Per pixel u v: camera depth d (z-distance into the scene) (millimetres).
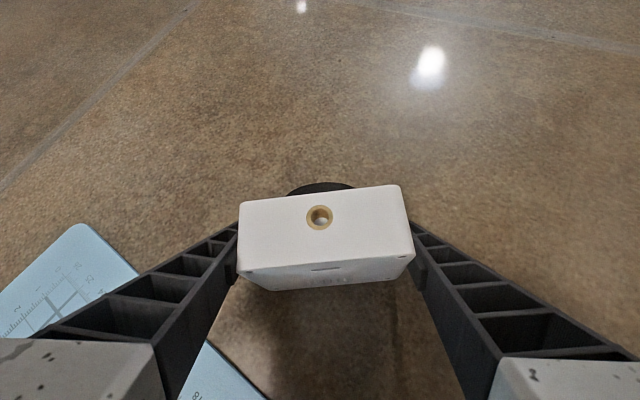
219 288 72
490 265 108
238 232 83
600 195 115
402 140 137
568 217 112
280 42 180
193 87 171
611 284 100
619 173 118
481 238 112
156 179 143
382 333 102
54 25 220
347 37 175
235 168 141
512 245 110
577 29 156
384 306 105
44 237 135
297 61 170
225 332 108
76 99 178
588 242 107
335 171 134
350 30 178
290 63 170
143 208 136
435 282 68
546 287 102
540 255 107
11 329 115
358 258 74
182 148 150
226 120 156
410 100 147
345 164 135
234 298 113
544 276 104
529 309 54
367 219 79
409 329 101
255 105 158
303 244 78
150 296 67
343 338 102
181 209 134
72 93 181
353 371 97
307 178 134
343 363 99
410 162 131
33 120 174
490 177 123
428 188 124
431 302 70
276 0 201
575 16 161
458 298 58
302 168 136
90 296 117
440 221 117
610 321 96
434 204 121
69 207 142
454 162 129
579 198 115
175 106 165
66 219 139
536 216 114
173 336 51
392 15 180
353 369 98
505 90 143
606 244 106
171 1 216
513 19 166
